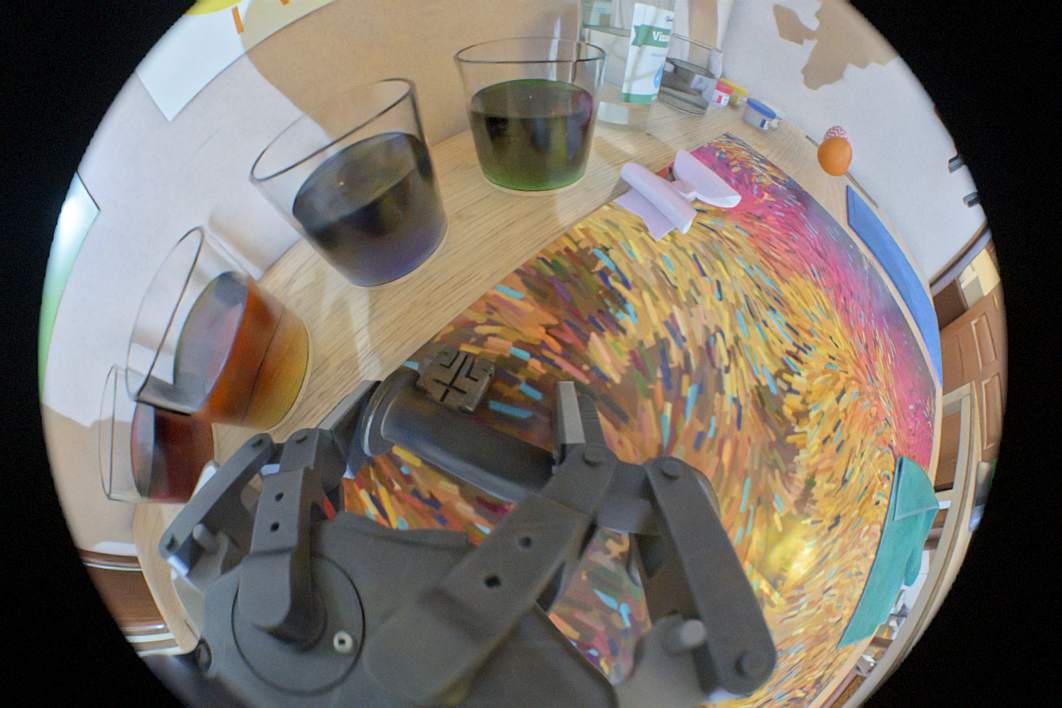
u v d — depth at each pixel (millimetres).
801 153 220
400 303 145
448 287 146
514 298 141
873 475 90
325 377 133
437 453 93
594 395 123
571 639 87
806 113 242
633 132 198
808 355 123
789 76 206
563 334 133
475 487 113
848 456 100
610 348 130
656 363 127
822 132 242
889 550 60
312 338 141
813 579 78
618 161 180
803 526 92
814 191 185
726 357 126
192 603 55
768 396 118
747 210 163
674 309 136
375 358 135
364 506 110
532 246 153
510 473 91
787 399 116
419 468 116
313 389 131
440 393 106
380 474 115
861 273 145
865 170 204
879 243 159
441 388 107
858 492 90
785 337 128
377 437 94
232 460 58
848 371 117
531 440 118
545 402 123
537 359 130
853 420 106
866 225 169
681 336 131
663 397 121
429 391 106
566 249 150
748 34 191
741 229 155
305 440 72
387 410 94
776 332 129
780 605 77
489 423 121
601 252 148
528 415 122
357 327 141
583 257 148
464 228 160
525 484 90
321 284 154
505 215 162
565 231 156
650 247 149
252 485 113
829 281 141
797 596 76
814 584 76
